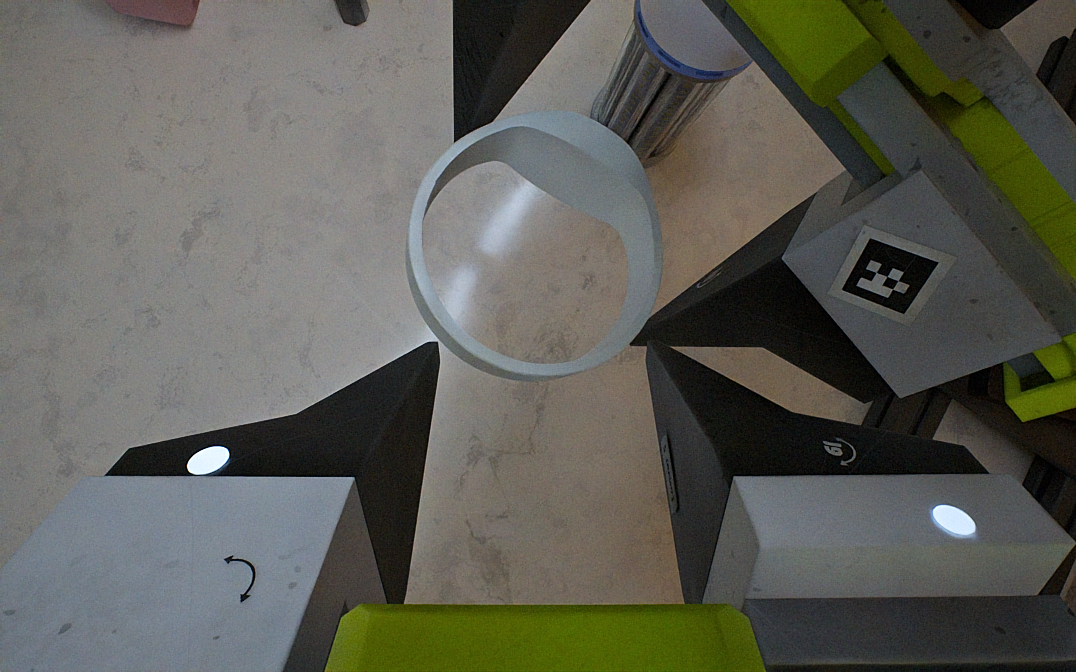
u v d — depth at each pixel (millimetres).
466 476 356
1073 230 92
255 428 89
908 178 91
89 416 335
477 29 126
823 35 78
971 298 95
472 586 351
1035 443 359
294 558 64
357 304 357
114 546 65
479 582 351
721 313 132
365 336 356
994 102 88
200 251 350
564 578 357
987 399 353
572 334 370
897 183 93
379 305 359
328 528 67
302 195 359
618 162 154
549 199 376
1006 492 71
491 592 351
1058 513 363
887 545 64
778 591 69
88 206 345
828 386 386
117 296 342
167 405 340
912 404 358
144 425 338
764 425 89
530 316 368
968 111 91
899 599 69
